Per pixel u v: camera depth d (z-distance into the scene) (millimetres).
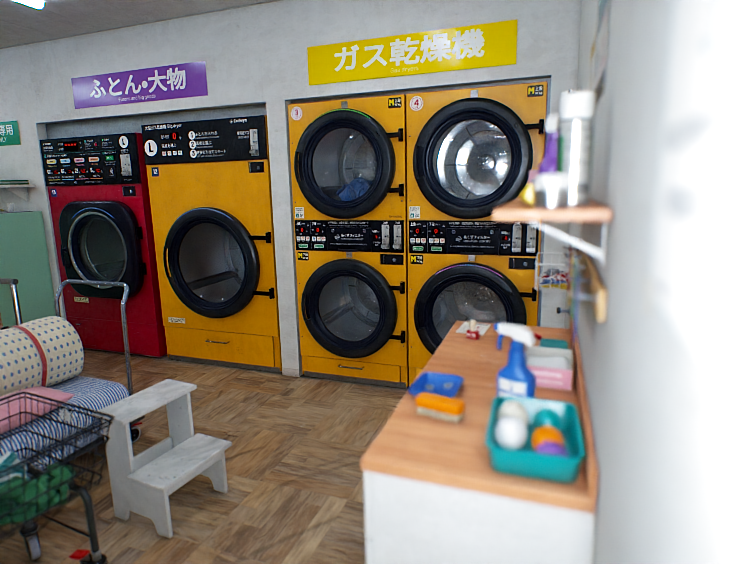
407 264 3287
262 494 2303
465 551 991
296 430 2897
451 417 1175
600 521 824
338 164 4052
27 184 4266
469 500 967
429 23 2916
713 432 302
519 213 892
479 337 1807
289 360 3707
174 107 3644
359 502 2227
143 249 4007
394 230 3223
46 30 3714
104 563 1756
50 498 1641
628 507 575
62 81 3968
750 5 273
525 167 2830
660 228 471
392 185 3183
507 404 1114
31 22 3531
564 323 2924
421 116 3038
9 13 3344
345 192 3613
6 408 2093
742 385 260
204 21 3427
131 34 3656
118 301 4210
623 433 634
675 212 416
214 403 3288
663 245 455
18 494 1555
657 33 534
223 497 2288
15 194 4248
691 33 393
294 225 3485
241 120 3465
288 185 3437
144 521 2136
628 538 566
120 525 2114
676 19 446
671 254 423
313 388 3491
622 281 703
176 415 2368
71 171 4104
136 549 1970
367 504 1055
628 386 613
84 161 4035
